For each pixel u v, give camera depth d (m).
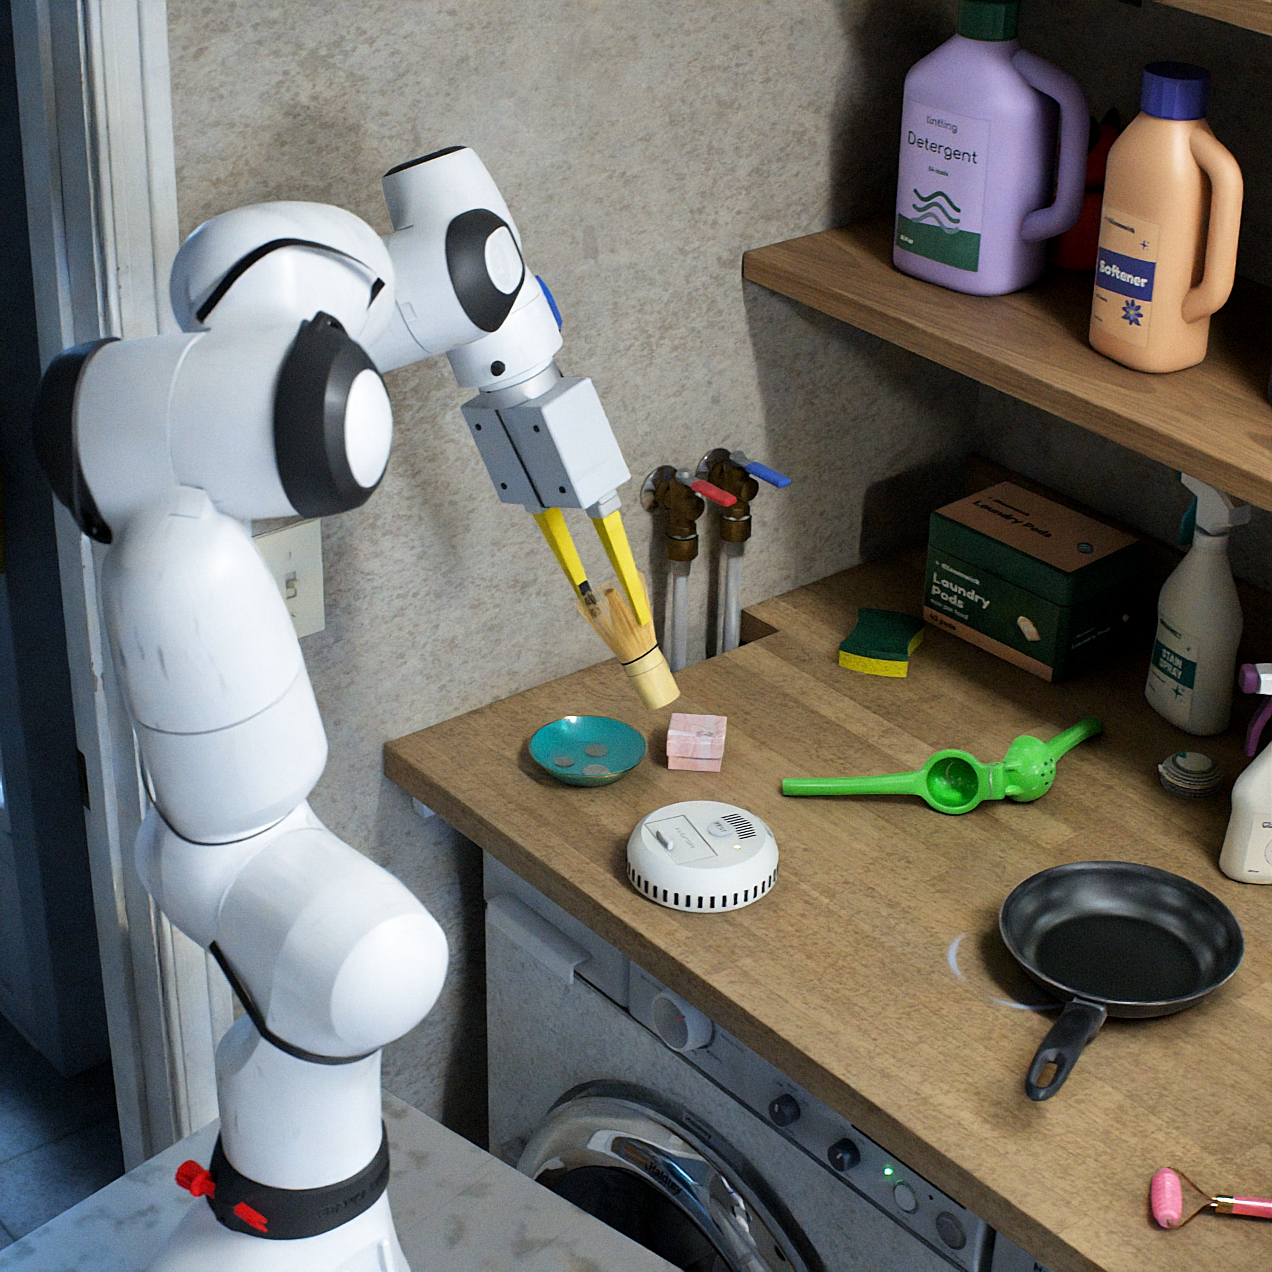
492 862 2.438
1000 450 2.753
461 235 1.804
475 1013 2.624
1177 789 2.326
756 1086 2.189
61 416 1.462
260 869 1.576
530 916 2.392
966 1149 1.886
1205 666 2.390
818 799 2.316
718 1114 2.262
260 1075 1.619
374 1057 1.643
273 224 1.507
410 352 1.836
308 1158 1.658
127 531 1.449
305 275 1.507
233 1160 1.684
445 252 1.795
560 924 2.371
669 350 2.427
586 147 2.261
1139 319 2.162
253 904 1.566
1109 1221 1.816
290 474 1.433
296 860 1.575
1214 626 2.367
